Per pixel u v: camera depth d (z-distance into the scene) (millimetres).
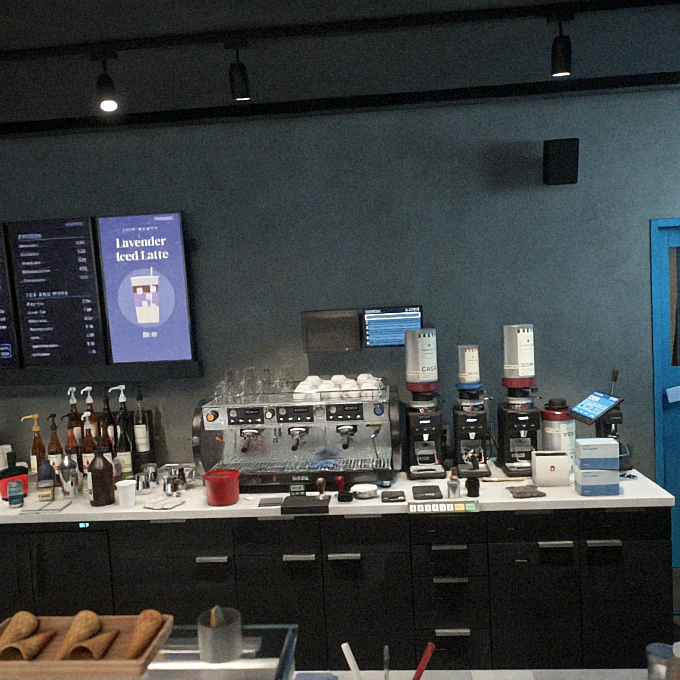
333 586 2918
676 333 5476
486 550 2855
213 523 2941
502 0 2251
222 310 3636
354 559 2902
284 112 3429
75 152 3641
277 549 2926
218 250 3616
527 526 2834
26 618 1131
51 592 3022
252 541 2933
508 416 3174
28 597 3032
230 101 3200
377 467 3071
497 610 2868
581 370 3509
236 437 3320
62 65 2630
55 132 3581
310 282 3589
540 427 3183
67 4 2118
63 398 3740
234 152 3574
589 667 2854
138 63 2651
